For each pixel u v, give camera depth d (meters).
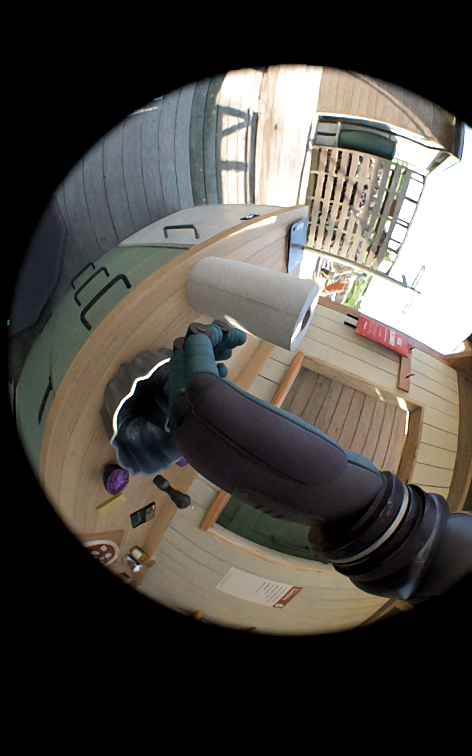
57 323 0.174
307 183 1.979
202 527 0.342
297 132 0.970
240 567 0.267
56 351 0.133
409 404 0.725
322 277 5.695
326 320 0.954
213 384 0.057
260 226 0.401
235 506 0.506
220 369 0.146
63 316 0.190
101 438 0.160
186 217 0.542
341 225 2.376
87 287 0.259
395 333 0.869
